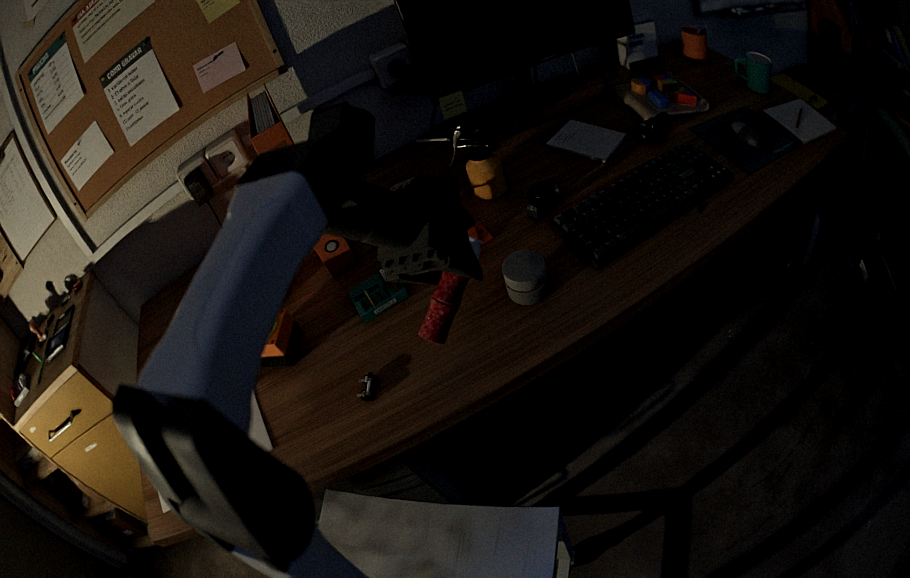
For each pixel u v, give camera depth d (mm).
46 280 782
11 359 688
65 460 744
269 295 279
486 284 743
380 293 762
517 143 976
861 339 995
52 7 384
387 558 527
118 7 530
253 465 211
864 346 994
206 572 1148
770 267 995
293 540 226
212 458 182
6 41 310
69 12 432
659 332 1418
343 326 760
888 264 657
